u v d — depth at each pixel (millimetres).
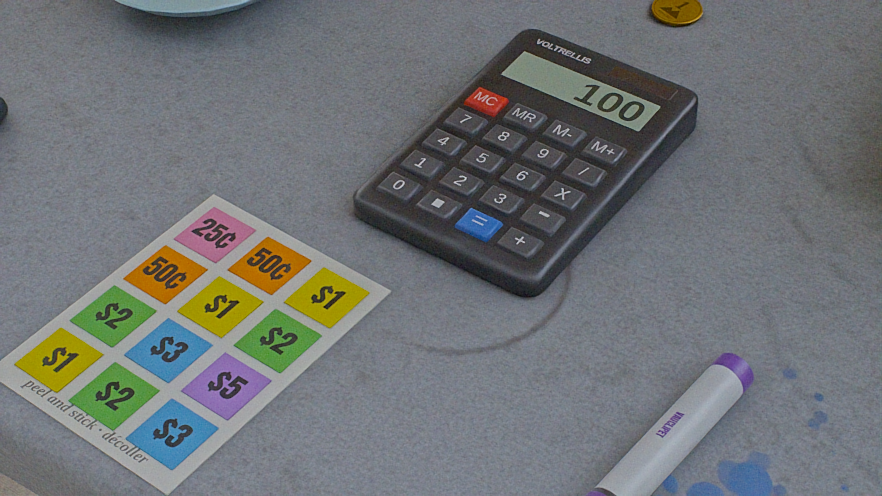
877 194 708
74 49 802
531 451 609
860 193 709
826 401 623
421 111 759
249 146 744
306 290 673
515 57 757
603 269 679
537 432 616
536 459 606
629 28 802
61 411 629
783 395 626
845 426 613
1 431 629
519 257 667
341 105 764
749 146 734
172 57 795
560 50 758
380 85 774
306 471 605
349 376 639
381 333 655
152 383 638
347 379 638
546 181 698
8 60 797
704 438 611
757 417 618
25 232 705
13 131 756
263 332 656
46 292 678
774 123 746
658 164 720
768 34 796
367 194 699
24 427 625
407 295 671
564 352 645
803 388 628
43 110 767
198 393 633
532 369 639
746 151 732
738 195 710
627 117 723
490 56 788
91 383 638
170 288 676
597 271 678
